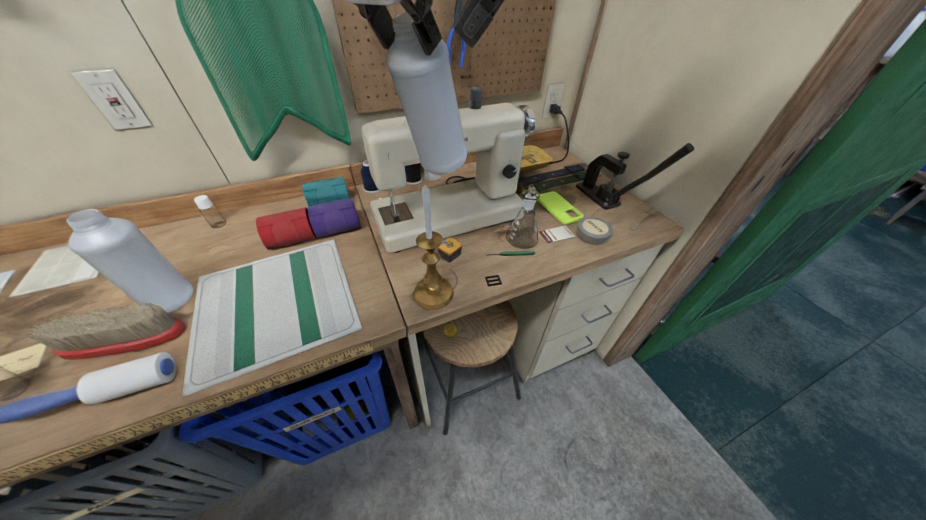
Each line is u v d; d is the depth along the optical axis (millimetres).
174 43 638
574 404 1284
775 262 1172
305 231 753
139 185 771
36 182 691
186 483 819
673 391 1330
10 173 665
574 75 1073
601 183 1027
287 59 685
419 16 334
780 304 1685
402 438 1181
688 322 1250
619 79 962
